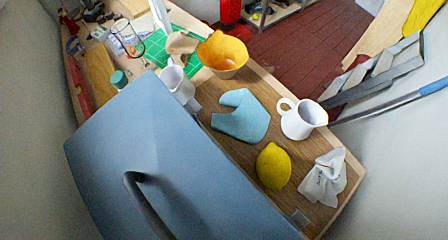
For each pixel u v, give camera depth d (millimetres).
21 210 111
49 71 397
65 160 288
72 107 461
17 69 223
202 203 182
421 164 202
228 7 1334
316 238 310
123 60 505
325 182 352
